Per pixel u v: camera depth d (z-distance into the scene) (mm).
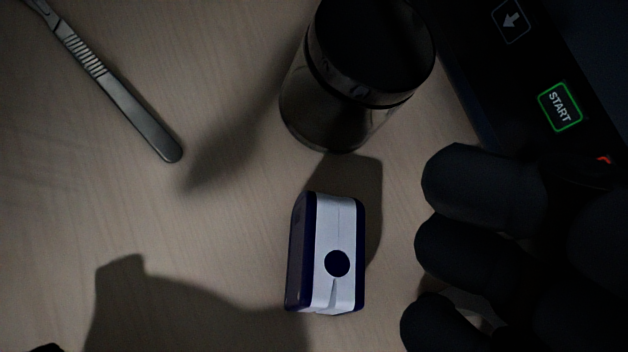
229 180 236
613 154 214
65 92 227
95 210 211
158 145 228
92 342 192
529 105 243
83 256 203
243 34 271
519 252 67
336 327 225
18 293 191
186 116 241
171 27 258
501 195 58
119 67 240
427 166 64
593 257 51
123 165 222
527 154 247
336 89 201
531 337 74
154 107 238
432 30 289
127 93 233
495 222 60
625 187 51
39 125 218
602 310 58
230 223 228
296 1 292
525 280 66
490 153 61
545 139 239
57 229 204
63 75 230
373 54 199
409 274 246
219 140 242
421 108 290
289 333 217
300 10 290
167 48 252
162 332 201
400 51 204
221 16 271
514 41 240
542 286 65
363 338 227
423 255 73
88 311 196
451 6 270
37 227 202
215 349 205
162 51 251
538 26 232
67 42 234
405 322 77
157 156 229
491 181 58
